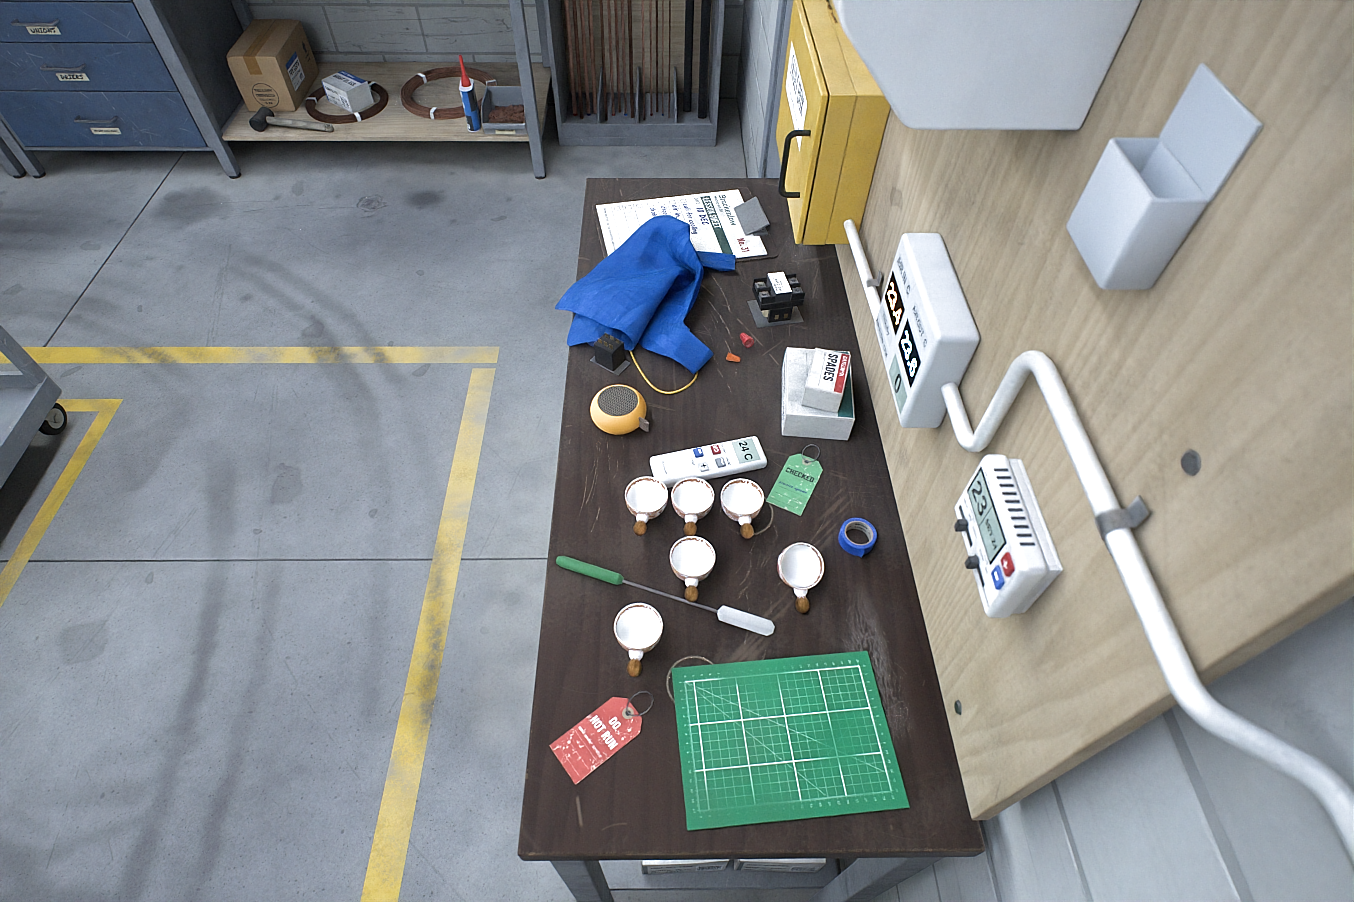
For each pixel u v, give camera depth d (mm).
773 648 907
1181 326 444
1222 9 411
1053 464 588
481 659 1803
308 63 3137
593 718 852
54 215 2885
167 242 2788
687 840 777
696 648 906
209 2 2931
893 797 802
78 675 1770
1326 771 390
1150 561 473
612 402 1096
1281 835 444
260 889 1503
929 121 541
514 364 2414
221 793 1613
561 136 3184
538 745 834
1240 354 399
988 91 524
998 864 817
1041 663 608
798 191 1143
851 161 1058
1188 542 439
